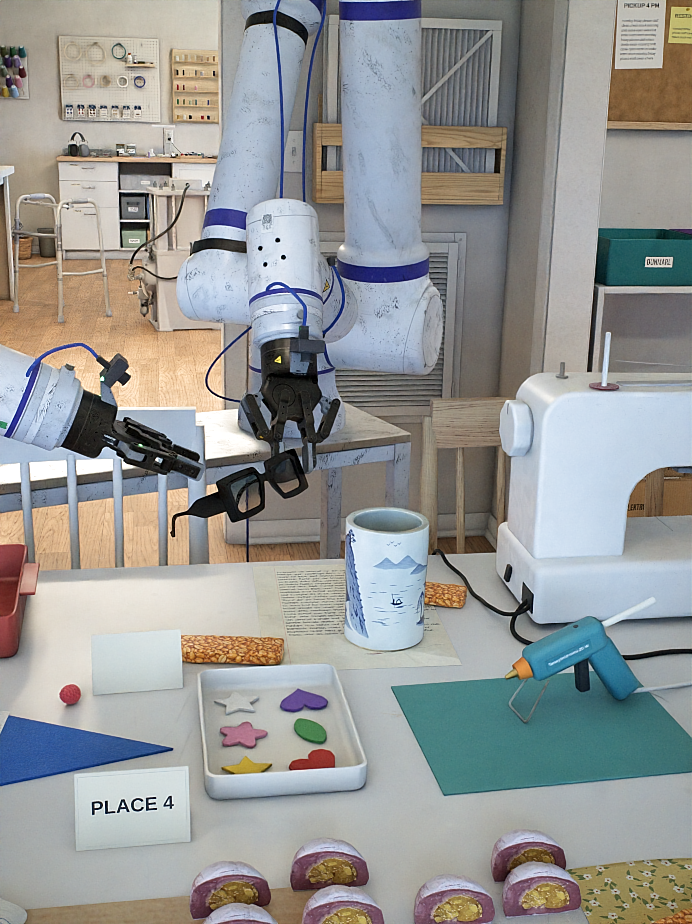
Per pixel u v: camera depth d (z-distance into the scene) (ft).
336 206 11.217
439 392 11.862
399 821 3.163
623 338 11.944
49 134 34.719
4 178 26.034
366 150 6.091
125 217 34.289
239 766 3.371
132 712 3.706
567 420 4.227
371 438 6.770
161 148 35.340
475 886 2.745
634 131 11.474
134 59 34.251
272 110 5.719
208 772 3.229
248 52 5.785
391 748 3.528
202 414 7.219
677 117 11.450
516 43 11.054
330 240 11.281
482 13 10.927
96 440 4.517
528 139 10.851
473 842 3.078
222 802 3.233
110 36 34.224
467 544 12.100
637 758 3.489
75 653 4.100
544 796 3.295
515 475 4.558
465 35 10.756
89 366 20.114
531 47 10.699
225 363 11.474
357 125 6.066
